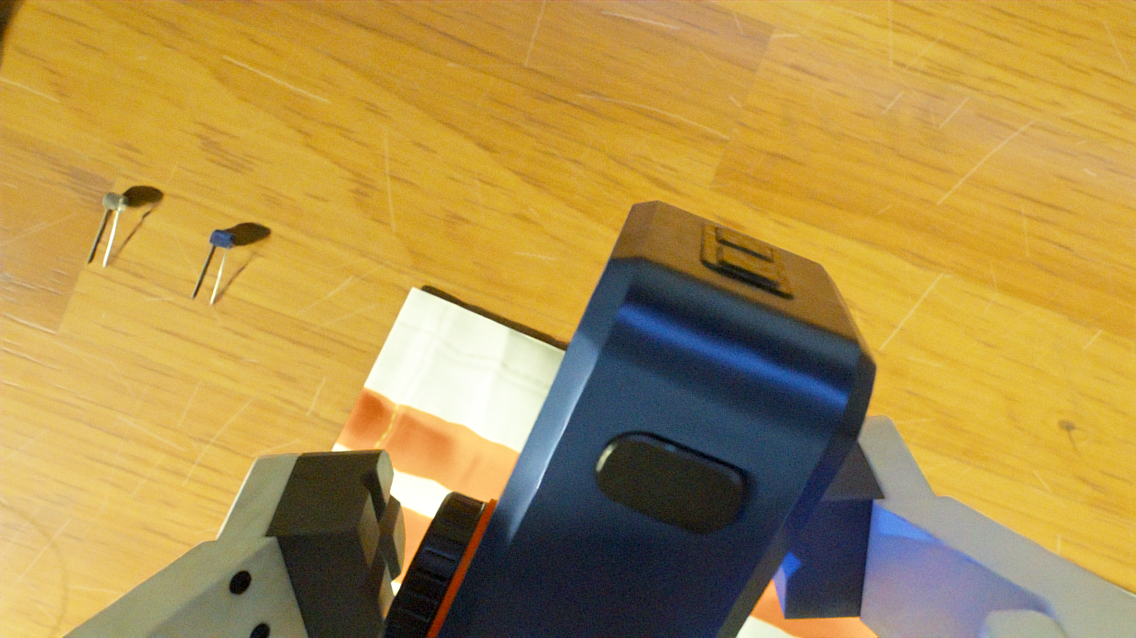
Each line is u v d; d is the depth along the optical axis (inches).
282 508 3.90
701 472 2.91
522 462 3.09
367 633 4.05
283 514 3.86
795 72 8.40
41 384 8.42
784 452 2.88
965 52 8.42
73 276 8.38
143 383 8.43
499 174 8.40
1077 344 8.55
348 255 8.41
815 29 8.39
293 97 8.34
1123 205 8.50
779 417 2.85
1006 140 8.46
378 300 8.43
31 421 8.43
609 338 2.86
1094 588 3.12
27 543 8.48
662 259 3.07
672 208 3.97
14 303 8.38
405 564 8.49
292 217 8.39
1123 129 8.47
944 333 8.53
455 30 8.34
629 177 8.42
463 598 3.29
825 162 8.44
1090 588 3.12
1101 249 8.52
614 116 8.39
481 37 8.34
